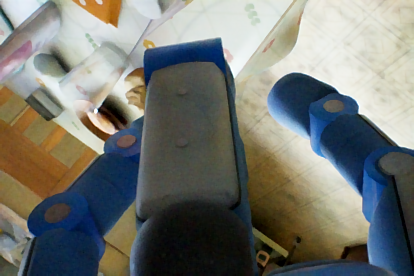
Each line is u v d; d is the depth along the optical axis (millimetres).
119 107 894
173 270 64
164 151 80
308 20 1436
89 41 769
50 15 735
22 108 2190
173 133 83
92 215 138
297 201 2320
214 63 100
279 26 563
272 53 688
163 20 351
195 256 64
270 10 523
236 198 74
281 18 526
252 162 2257
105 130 962
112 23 687
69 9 728
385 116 1576
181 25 620
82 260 124
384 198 122
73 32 773
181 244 65
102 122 939
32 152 1234
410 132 1573
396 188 122
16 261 2294
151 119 88
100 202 140
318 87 163
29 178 1217
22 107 2192
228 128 86
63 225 131
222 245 65
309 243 2608
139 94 717
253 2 526
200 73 96
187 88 93
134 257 68
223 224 68
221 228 67
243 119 2020
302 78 169
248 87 1836
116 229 2140
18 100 2197
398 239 111
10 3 807
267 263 2769
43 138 2174
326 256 2622
